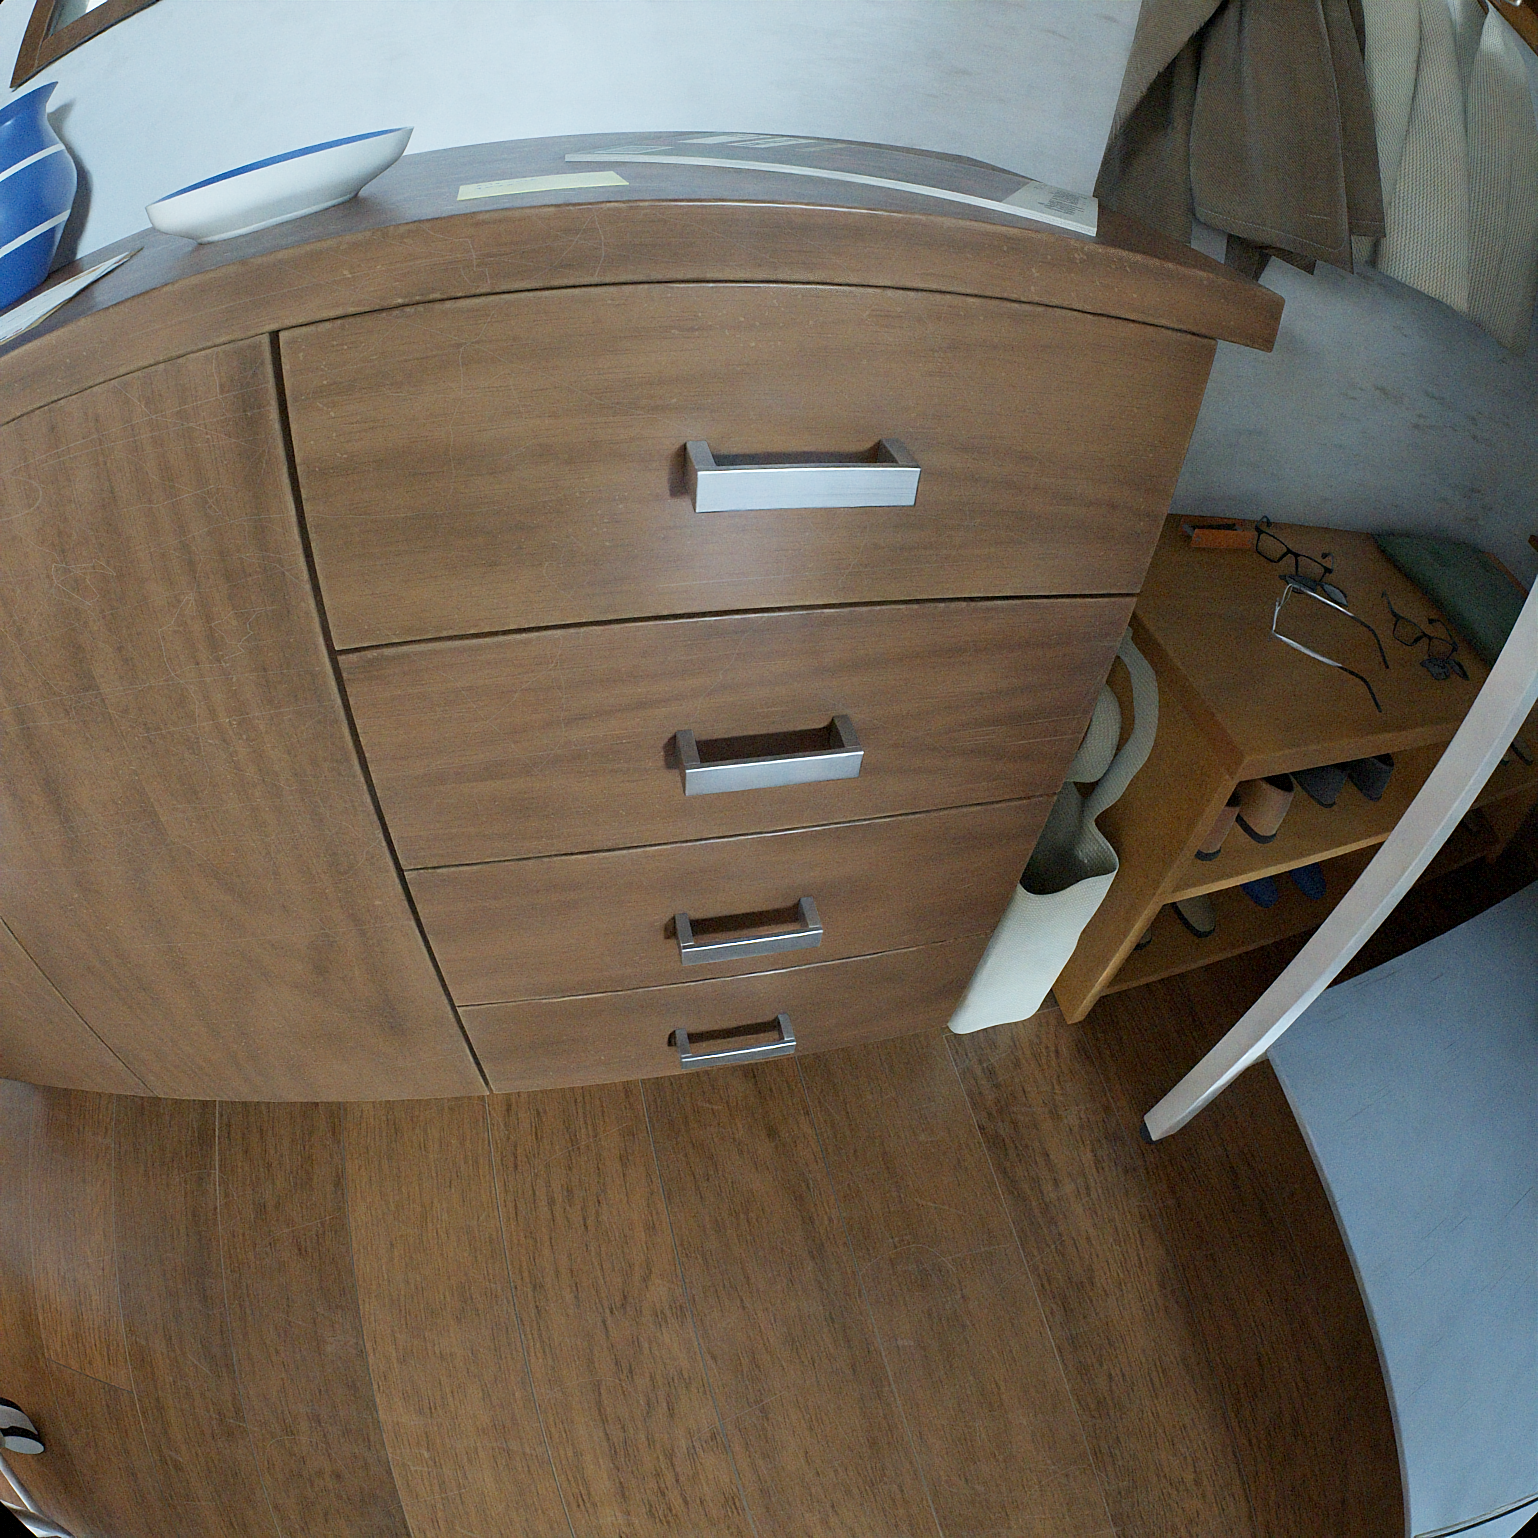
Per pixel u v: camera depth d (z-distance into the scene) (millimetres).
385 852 497
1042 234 304
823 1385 657
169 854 453
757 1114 870
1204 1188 812
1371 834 899
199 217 253
